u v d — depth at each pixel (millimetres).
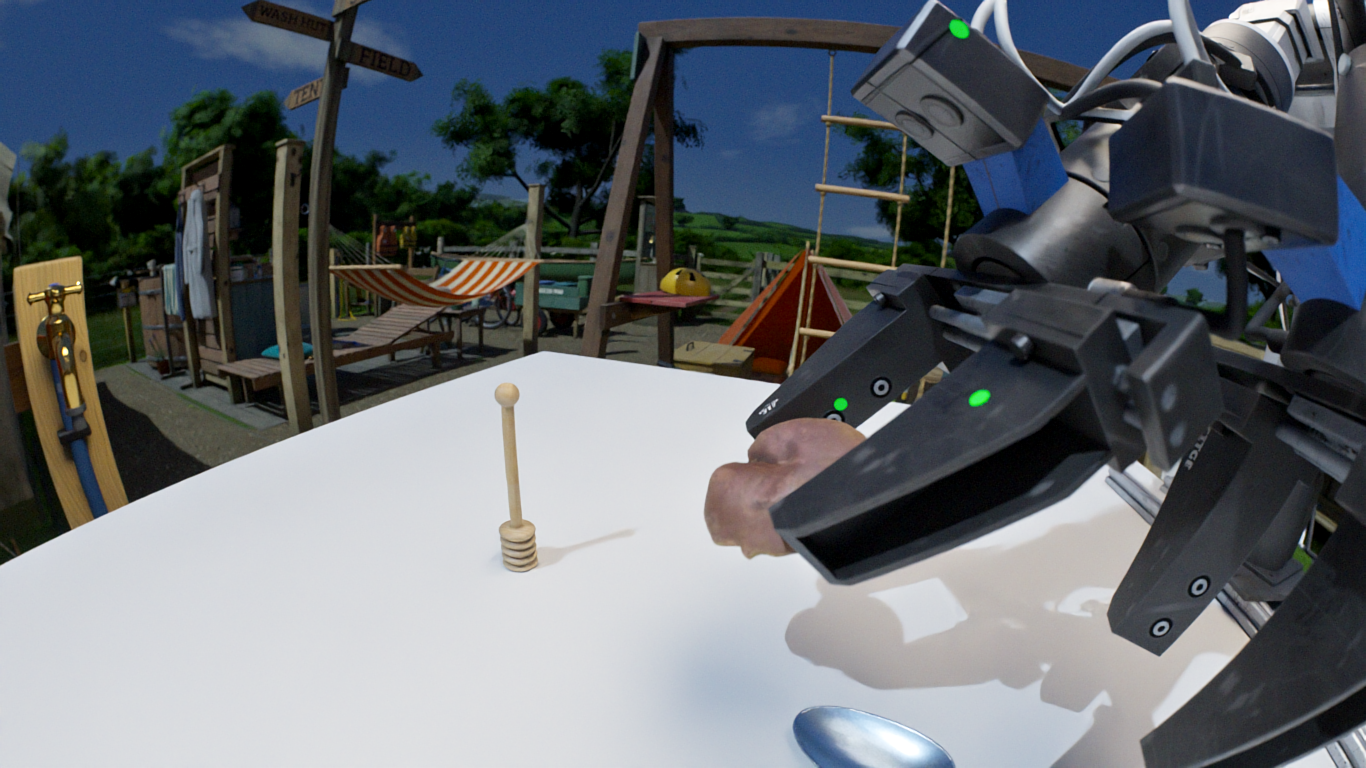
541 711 163
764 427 171
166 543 193
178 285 2357
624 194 1661
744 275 7146
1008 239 109
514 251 8114
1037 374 83
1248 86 64
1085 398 77
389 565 236
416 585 225
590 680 183
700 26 1611
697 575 265
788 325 4682
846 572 111
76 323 278
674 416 531
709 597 246
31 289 207
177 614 149
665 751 151
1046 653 191
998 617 225
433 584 229
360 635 182
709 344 3314
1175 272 99
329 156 1589
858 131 16793
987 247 118
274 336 2818
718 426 511
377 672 164
